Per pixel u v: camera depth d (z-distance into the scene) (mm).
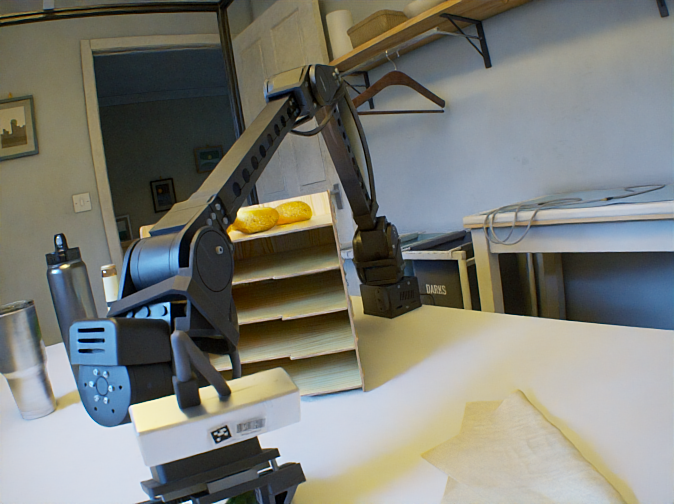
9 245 1880
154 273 345
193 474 304
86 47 2066
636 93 1084
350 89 2067
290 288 800
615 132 1167
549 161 1370
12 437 584
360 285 1011
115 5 1271
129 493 429
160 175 4725
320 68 656
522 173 1462
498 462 389
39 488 438
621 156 1169
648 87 1050
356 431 512
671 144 1037
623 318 1256
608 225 876
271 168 2435
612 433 382
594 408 436
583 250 936
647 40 1013
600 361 539
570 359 570
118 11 1280
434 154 1758
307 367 714
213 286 352
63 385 824
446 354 693
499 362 620
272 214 661
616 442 366
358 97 1380
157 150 4703
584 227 924
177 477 297
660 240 785
